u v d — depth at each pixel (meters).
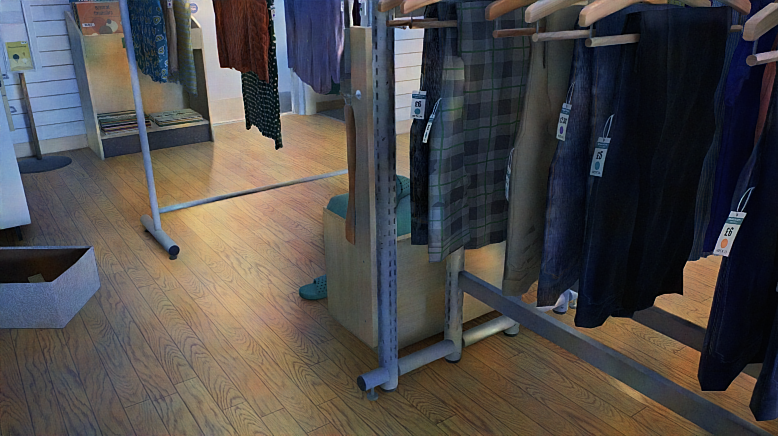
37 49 3.851
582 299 0.949
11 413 1.753
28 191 3.609
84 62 3.968
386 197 1.599
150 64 2.557
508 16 1.161
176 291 2.432
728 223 0.723
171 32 2.480
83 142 4.516
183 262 2.679
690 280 2.458
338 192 3.515
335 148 4.407
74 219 3.176
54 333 2.152
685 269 2.550
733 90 1.353
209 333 2.142
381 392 1.827
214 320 2.223
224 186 3.643
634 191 0.915
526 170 1.016
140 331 2.159
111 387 1.863
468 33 1.120
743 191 0.726
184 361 1.987
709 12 0.913
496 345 2.050
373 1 1.435
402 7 1.045
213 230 3.013
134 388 1.858
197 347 2.061
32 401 1.803
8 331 2.166
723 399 1.770
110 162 4.156
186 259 2.707
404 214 1.904
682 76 0.904
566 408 1.747
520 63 1.201
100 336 2.131
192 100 4.799
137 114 2.635
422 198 1.286
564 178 0.964
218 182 3.716
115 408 1.771
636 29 0.837
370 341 1.977
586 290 0.944
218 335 2.129
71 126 4.444
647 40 0.834
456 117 1.170
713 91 0.958
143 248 2.823
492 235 1.313
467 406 1.762
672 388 1.308
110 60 4.447
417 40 4.627
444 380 1.877
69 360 1.998
